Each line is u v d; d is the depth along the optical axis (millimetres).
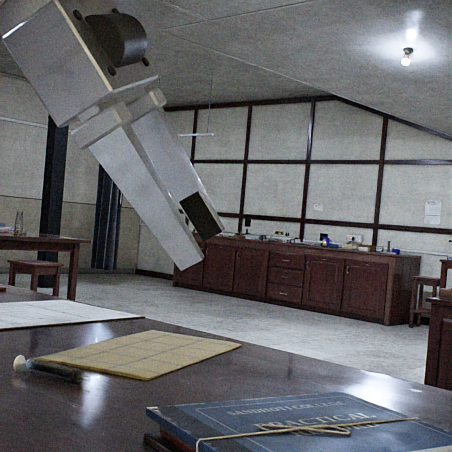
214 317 7635
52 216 9081
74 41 374
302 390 751
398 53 6417
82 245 11465
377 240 9118
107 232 9872
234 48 7147
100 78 378
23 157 10537
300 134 10057
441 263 8504
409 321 8196
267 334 6759
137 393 678
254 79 9123
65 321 1057
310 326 7581
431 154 8663
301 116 10060
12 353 811
